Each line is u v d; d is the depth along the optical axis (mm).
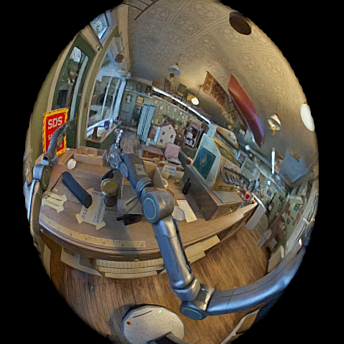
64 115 285
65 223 171
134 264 481
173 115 6311
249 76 1005
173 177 858
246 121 1984
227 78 1676
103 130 1959
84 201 269
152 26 684
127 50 1565
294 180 1887
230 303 89
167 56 1876
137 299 523
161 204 225
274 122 1008
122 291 525
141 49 1611
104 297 349
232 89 1391
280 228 1258
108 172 494
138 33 874
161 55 1878
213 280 917
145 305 398
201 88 3238
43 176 75
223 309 86
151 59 2203
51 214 125
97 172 482
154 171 594
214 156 621
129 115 5361
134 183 284
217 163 593
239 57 747
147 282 736
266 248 1612
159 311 379
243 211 909
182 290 168
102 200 369
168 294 682
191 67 2089
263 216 3877
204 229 504
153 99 5431
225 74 1574
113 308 301
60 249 282
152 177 609
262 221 3219
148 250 311
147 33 913
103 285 456
